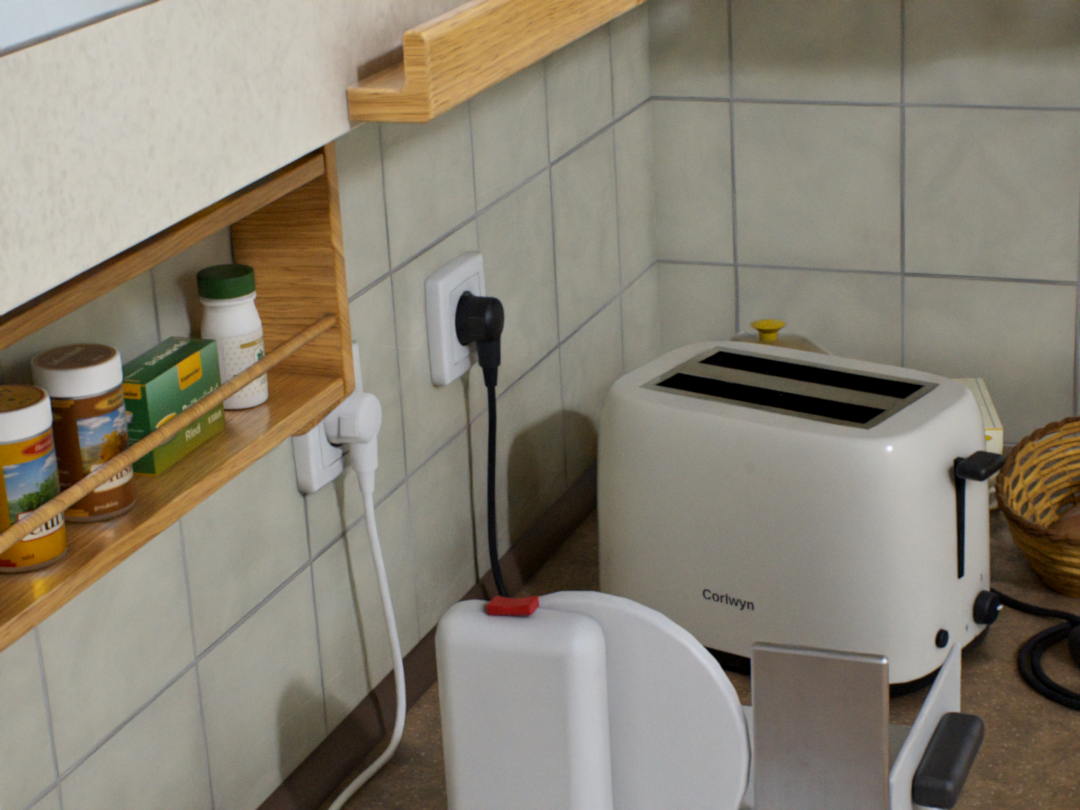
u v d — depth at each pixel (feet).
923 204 6.528
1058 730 5.043
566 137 6.107
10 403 3.598
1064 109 6.292
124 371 4.034
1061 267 6.444
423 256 5.315
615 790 4.299
